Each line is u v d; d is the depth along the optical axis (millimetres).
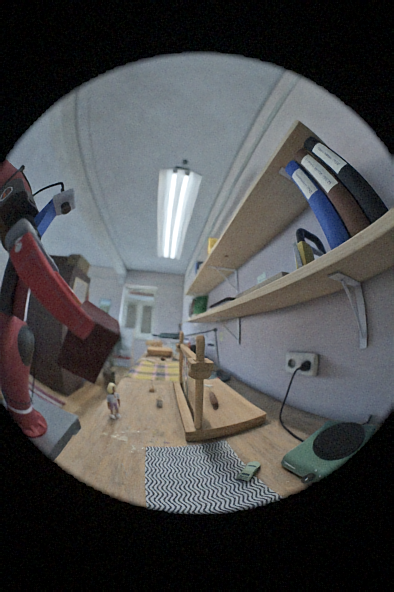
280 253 568
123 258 3199
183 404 385
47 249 2347
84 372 95
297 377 363
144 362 1068
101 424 194
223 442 206
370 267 129
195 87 306
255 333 690
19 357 109
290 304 454
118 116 470
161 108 507
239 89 287
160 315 3670
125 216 1875
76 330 83
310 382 300
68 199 117
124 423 243
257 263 748
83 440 92
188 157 1076
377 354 107
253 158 745
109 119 463
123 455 107
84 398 1020
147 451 147
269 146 540
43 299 62
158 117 600
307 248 258
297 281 221
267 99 319
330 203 150
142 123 630
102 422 206
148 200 1631
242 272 910
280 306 489
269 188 360
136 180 1298
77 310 86
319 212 171
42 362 846
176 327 3674
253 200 421
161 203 1008
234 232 605
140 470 75
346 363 200
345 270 158
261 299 362
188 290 1541
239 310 565
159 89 289
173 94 370
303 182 191
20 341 138
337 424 80
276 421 258
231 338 948
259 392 517
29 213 72
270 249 640
